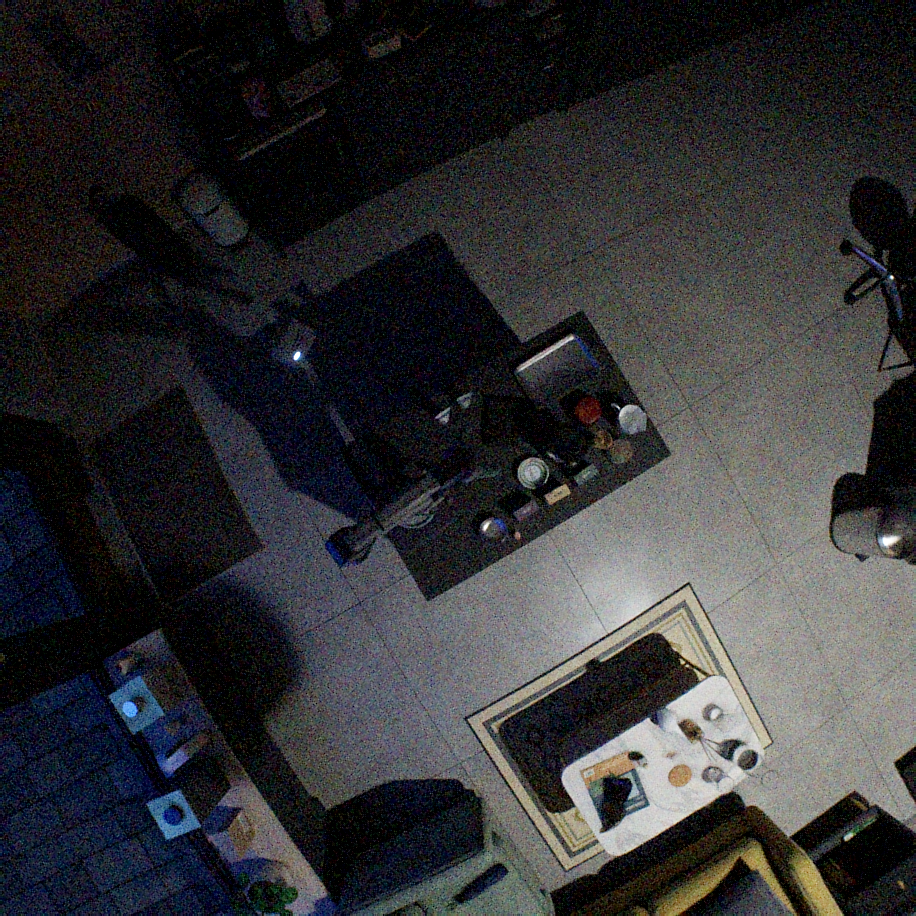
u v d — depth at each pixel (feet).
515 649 7.913
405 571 8.022
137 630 7.579
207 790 5.794
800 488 8.091
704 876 6.327
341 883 6.720
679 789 6.373
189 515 8.091
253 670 7.896
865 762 7.674
